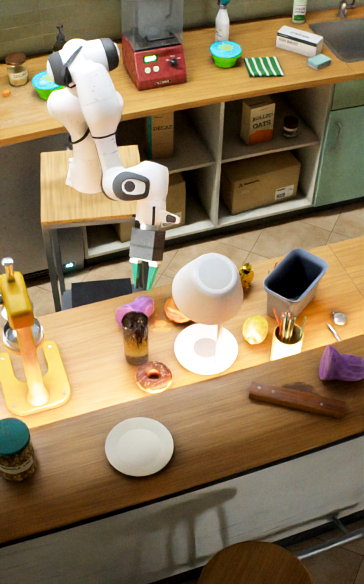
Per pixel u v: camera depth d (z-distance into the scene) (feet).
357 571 9.069
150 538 7.738
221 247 12.774
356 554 9.221
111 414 6.465
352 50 12.656
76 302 10.792
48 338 7.624
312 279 7.983
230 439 6.330
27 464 5.881
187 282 6.660
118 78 10.817
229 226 12.916
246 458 6.212
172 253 12.653
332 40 12.377
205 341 7.574
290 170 12.612
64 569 7.603
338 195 13.005
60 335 7.653
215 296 6.570
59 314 7.836
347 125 11.890
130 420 6.373
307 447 6.292
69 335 7.656
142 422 6.371
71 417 6.434
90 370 7.375
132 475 6.025
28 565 7.269
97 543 7.410
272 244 12.852
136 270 7.697
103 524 7.153
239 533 8.453
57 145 10.291
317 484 8.219
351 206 13.559
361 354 6.955
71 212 8.808
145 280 9.657
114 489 5.993
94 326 7.742
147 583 8.625
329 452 7.731
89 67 6.981
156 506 7.251
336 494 8.630
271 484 7.793
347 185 12.902
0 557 6.957
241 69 11.054
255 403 6.575
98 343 7.598
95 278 12.238
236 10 11.924
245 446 6.288
